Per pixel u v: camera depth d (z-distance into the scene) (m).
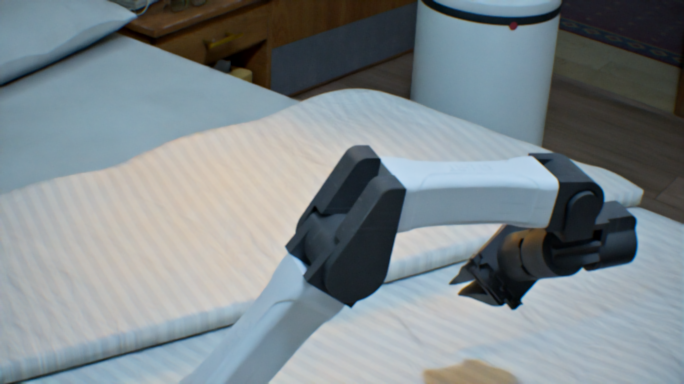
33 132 2.050
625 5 4.618
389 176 1.016
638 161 3.310
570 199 1.100
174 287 1.506
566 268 1.146
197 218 1.672
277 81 3.494
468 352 1.465
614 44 4.183
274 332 1.051
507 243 1.220
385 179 1.009
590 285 1.620
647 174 3.236
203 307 1.468
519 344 1.485
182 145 1.858
